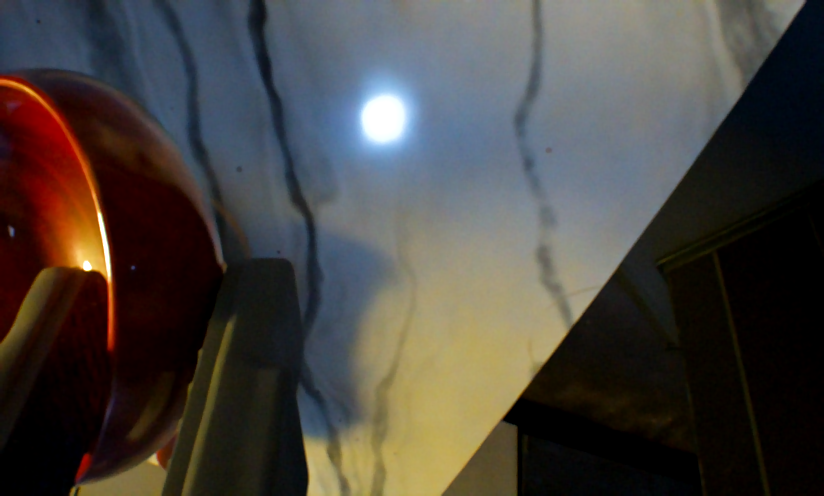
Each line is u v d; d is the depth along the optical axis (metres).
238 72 0.393
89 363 0.171
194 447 0.132
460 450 0.536
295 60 0.387
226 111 0.405
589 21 0.364
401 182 0.421
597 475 1.706
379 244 0.445
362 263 0.453
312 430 0.536
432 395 0.508
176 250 0.158
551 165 0.408
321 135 0.409
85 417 0.167
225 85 0.397
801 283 1.083
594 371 1.799
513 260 0.444
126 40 0.387
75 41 0.389
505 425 1.713
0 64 0.399
